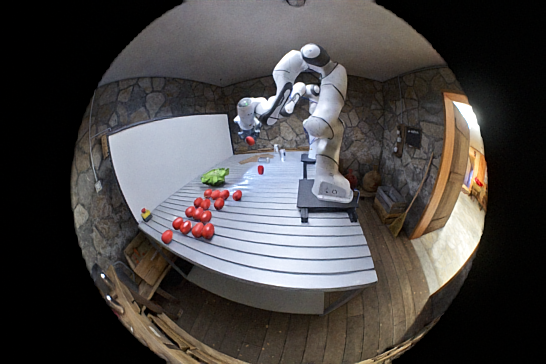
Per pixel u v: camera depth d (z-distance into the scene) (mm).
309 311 602
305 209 559
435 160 662
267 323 651
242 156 1713
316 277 305
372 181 1993
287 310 630
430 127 631
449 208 686
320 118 412
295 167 1129
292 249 409
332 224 493
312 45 266
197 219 545
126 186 416
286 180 903
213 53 744
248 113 564
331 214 549
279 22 421
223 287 791
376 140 1952
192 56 638
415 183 1088
